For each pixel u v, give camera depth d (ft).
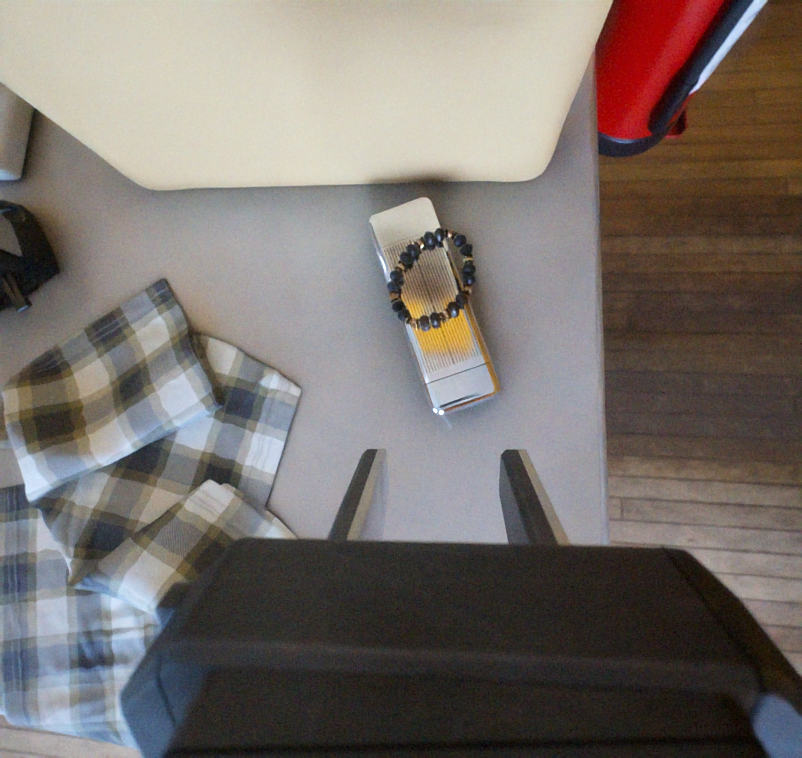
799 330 3.522
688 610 0.206
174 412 0.942
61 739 3.697
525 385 0.915
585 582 0.225
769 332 3.545
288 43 0.622
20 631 0.952
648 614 0.205
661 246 3.750
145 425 0.939
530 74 0.664
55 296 1.078
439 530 0.891
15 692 0.932
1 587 0.973
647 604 0.210
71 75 0.707
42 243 1.066
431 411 0.866
